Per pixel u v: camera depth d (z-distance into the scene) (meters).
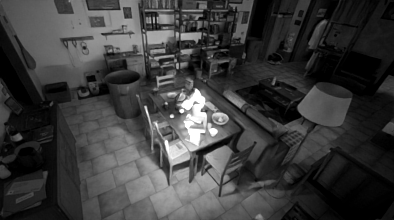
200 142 2.099
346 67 5.409
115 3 3.718
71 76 4.025
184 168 2.698
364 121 4.072
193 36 5.081
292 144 2.417
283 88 4.160
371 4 4.442
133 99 3.316
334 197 2.160
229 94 2.823
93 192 2.302
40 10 3.209
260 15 10.974
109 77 3.338
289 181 2.570
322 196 2.168
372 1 4.414
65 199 1.550
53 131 1.931
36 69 3.631
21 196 1.323
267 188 2.509
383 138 3.346
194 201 2.304
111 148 2.902
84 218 2.052
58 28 3.469
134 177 2.516
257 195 2.435
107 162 2.682
